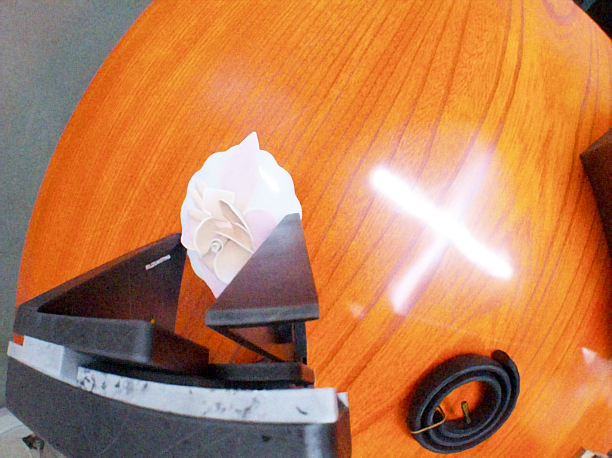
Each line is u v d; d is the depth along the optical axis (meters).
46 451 1.012
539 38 0.186
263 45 0.235
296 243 0.078
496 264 0.192
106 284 0.083
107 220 0.253
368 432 0.200
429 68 0.209
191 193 0.140
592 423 0.139
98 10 0.287
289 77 0.228
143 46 0.263
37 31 0.208
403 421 0.196
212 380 0.054
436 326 0.198
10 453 0.634
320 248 0.216
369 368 0.205
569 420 0.154
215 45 0.244
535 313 0.181
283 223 0.112
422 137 0.208
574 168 0.178
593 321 0.163
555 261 0.180
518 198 0.191
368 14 0.220
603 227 0.167
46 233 0.276
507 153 0.194
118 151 0.256
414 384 0.197
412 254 0.205
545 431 0.161
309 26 0.229
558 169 0.183
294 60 0.229
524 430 0.169
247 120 0.232
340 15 0.225
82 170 0.266
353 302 0.210
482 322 0.191
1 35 0.145
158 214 0.242
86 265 0.257
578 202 0.177
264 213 0.131
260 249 0.077
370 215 0.212
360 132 0.216
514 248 0.190
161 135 0.247
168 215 0.240
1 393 0.368
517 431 0.171
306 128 0.223
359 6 0.222
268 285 0.051
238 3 0.245
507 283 0.189
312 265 0.217
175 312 0.124
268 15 0.237
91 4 0.265
